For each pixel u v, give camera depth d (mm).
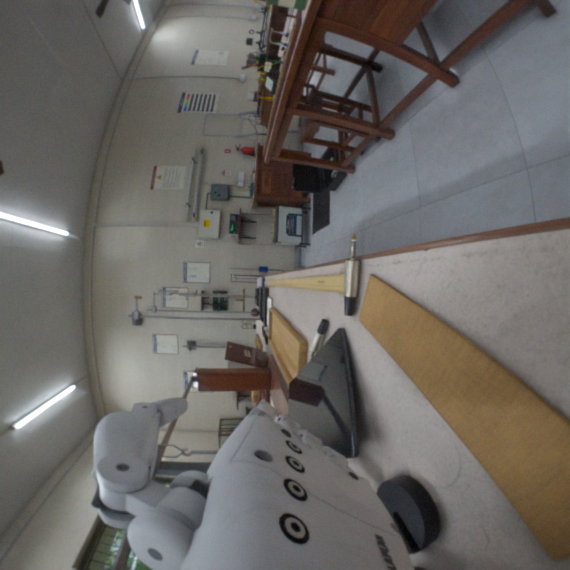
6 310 1334
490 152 616
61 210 2120
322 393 301
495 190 628
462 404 111
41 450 1443
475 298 115
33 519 792
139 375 2985
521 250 84
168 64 2822
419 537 97
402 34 507
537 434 60
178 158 3013
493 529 61
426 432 140
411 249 177
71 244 2427
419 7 370
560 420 51
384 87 1218
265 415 111
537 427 62
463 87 645
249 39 1891
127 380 2939
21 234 1499
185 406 116
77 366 2518
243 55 3123
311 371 365
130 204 2883
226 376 781
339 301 319
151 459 55
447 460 114
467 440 101
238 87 3149
